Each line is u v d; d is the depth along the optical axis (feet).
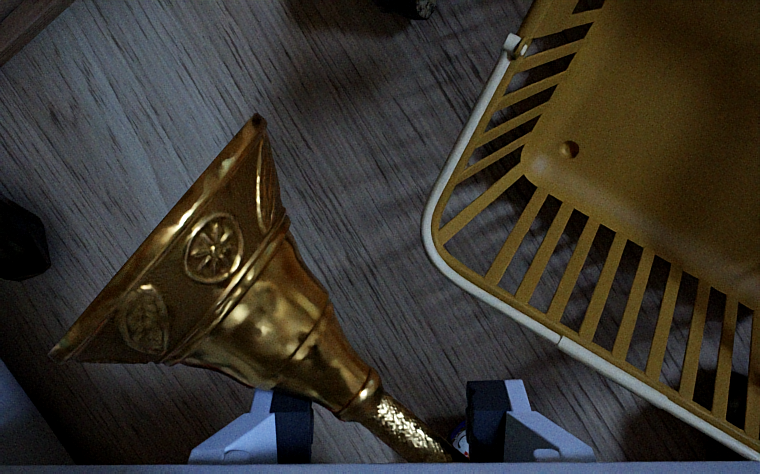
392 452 1.257
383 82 1.055
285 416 0.696
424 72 1.033
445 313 1.143
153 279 0.563
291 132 1.124
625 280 1.040
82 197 1.285
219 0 1.092
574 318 1.081
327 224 1.156
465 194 1.071
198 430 1.376
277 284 0.637
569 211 0.976
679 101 0.934
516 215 1.058
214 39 1.114
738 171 0.940
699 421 0.781
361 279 1.169
